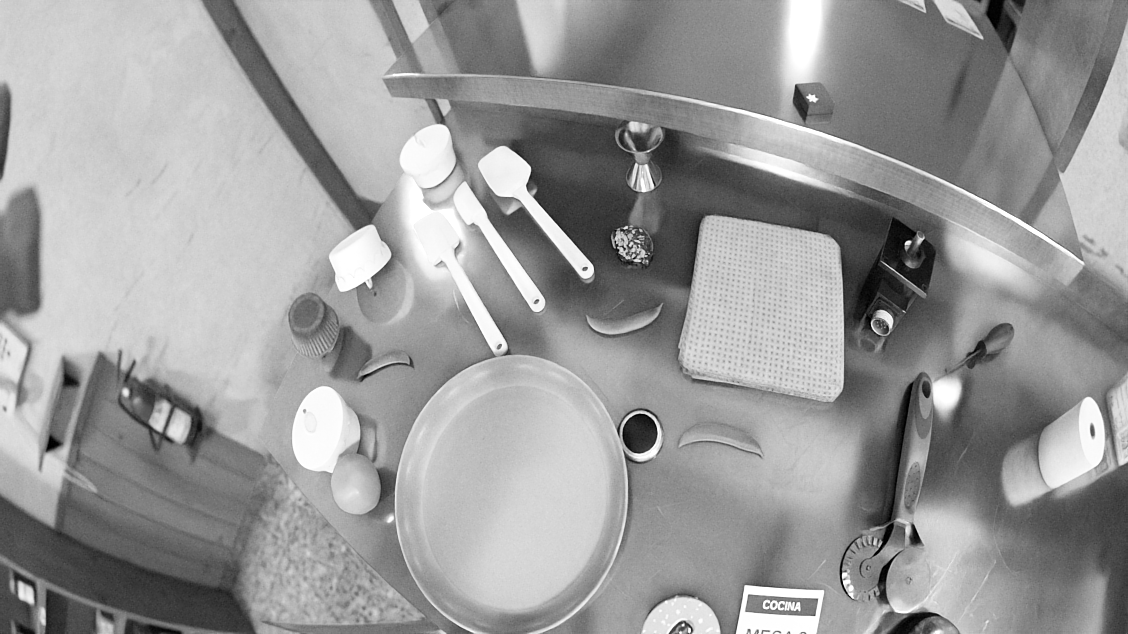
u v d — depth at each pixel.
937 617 0.218
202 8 0.790
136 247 0.805
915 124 0.292
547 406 0.424
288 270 1.430
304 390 0.510
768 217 0.475
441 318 0.511
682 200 0.513
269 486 1.462
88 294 0.646
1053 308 0.306
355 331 0.534
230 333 1.223
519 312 0.490
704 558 0.332
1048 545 0.199
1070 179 0.230
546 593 0.340
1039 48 0.233
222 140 1.032
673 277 0.467
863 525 0.303
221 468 1.225
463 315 0.505
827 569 0.296
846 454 0.337
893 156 0.282
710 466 0.368
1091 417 0.177
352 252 0.502
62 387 0.517
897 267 0.342
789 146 0.336
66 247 0.543
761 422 0.374
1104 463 0.185
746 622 0.294
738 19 0.408
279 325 1.436
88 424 0.653
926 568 0.253
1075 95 0.173
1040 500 0.228
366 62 0.880
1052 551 0.193
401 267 0.567
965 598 0.229
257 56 1.006
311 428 0.424
